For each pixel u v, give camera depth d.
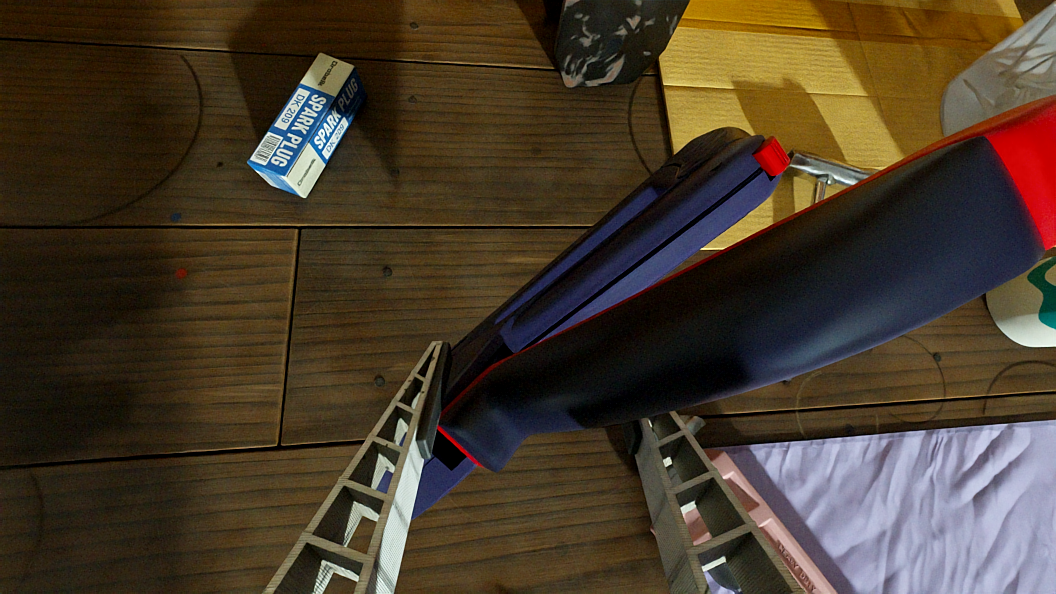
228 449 0.208
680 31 0.317
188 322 0.220
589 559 0.216
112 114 0.244
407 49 0.284
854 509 0.241
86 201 0.229
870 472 0.248
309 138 0.229
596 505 0.224
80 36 0.254
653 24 0.252
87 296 0.217
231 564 0.195
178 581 0.191
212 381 0.214
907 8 0.359
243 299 0.227
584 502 0.223
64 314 0.213
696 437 0.241
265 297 0.229
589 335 0.067
